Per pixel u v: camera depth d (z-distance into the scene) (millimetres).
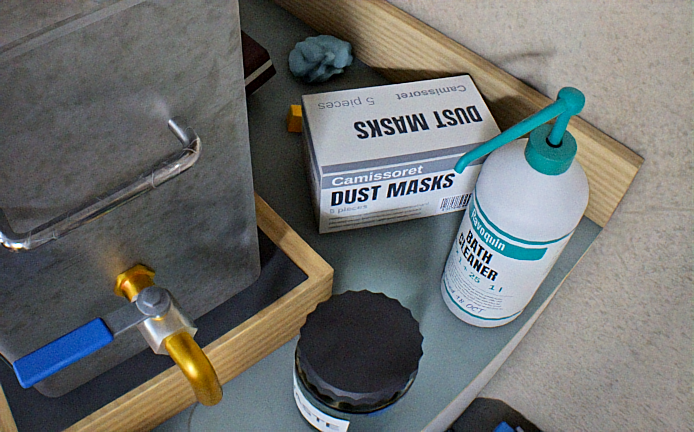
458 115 507
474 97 526
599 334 552
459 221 510
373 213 501
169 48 231
